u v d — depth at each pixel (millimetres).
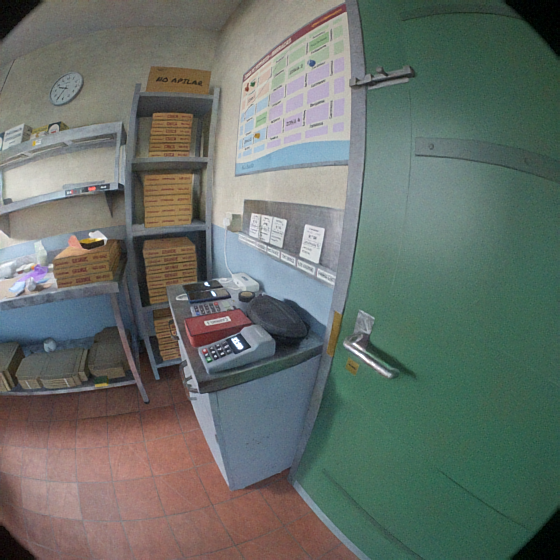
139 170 1297
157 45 928
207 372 463
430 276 304
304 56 464
